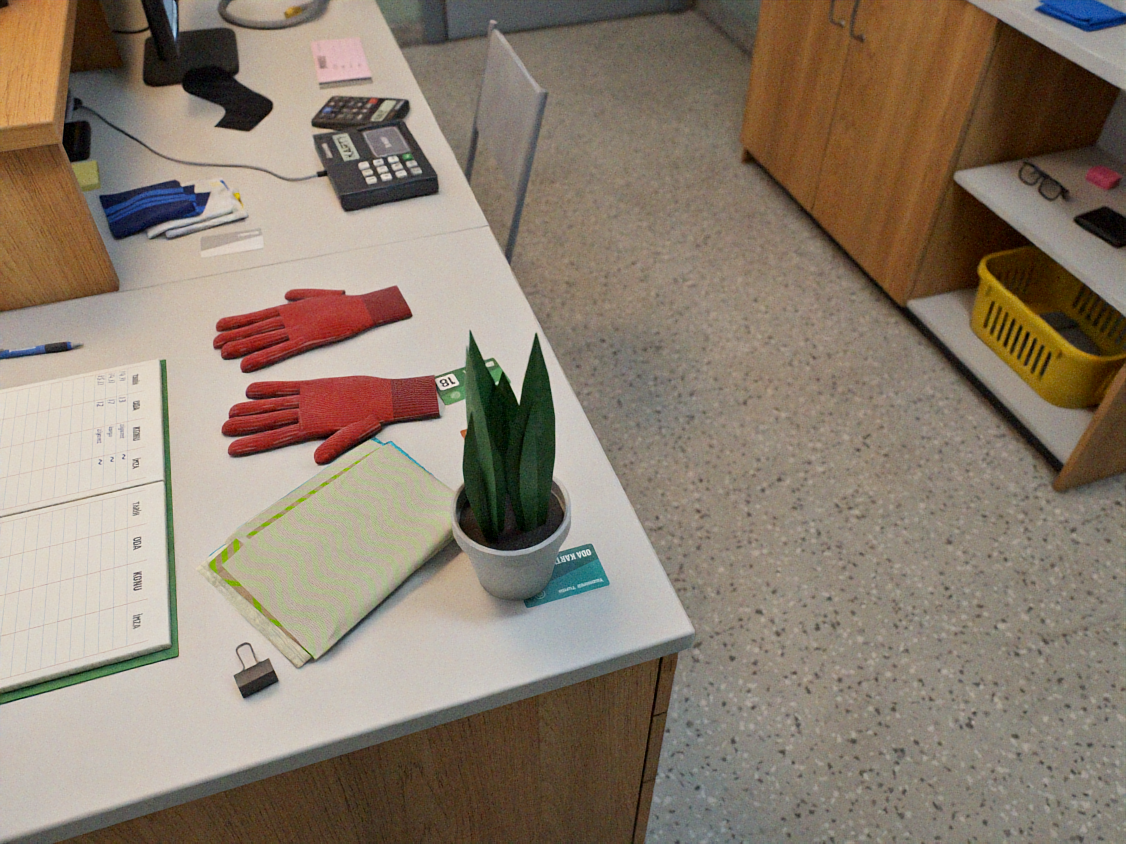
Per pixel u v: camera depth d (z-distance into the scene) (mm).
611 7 3744
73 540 894
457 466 982
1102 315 2130
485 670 807
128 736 763
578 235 2641
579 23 3756
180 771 741
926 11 1965
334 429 1000
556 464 984
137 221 1295
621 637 832
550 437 737
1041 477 1976
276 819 862
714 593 1760
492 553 779
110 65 1686
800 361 2247
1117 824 1450
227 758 749
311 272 1234
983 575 1792
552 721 910
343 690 793
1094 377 1917
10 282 1146
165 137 1502
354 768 844
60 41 1166
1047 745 1543
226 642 827
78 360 1103
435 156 1460
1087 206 1924
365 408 1018
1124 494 1943
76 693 790
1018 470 1991
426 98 3264
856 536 1860
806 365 2237
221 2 1878
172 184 1383
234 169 1429
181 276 1226
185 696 789
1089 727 1566
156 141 1492
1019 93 1931
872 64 2178
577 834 1145
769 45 2595
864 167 2299
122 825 780
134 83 1645
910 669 1644
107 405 1030
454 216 1334
